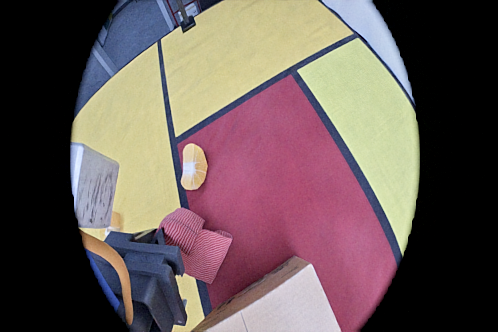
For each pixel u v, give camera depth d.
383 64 0.360
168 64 0.520
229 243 0.283
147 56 0.571
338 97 0.353
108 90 0.562
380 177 0.279
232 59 0.461
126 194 0.379
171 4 1.862
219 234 0.274
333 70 0.381
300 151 0.329
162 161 0.389
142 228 0.339
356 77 0.362
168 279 0.117
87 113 0.555
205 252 0.262
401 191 0.261
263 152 0.344
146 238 0.168
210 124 0.397
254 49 0.458
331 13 0.458
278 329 0.129
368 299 0.219
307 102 0.364
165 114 0.441
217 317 0.167
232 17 0.539
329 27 0.437
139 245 0.135
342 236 0.262
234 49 0.475
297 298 0.135
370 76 0.356
